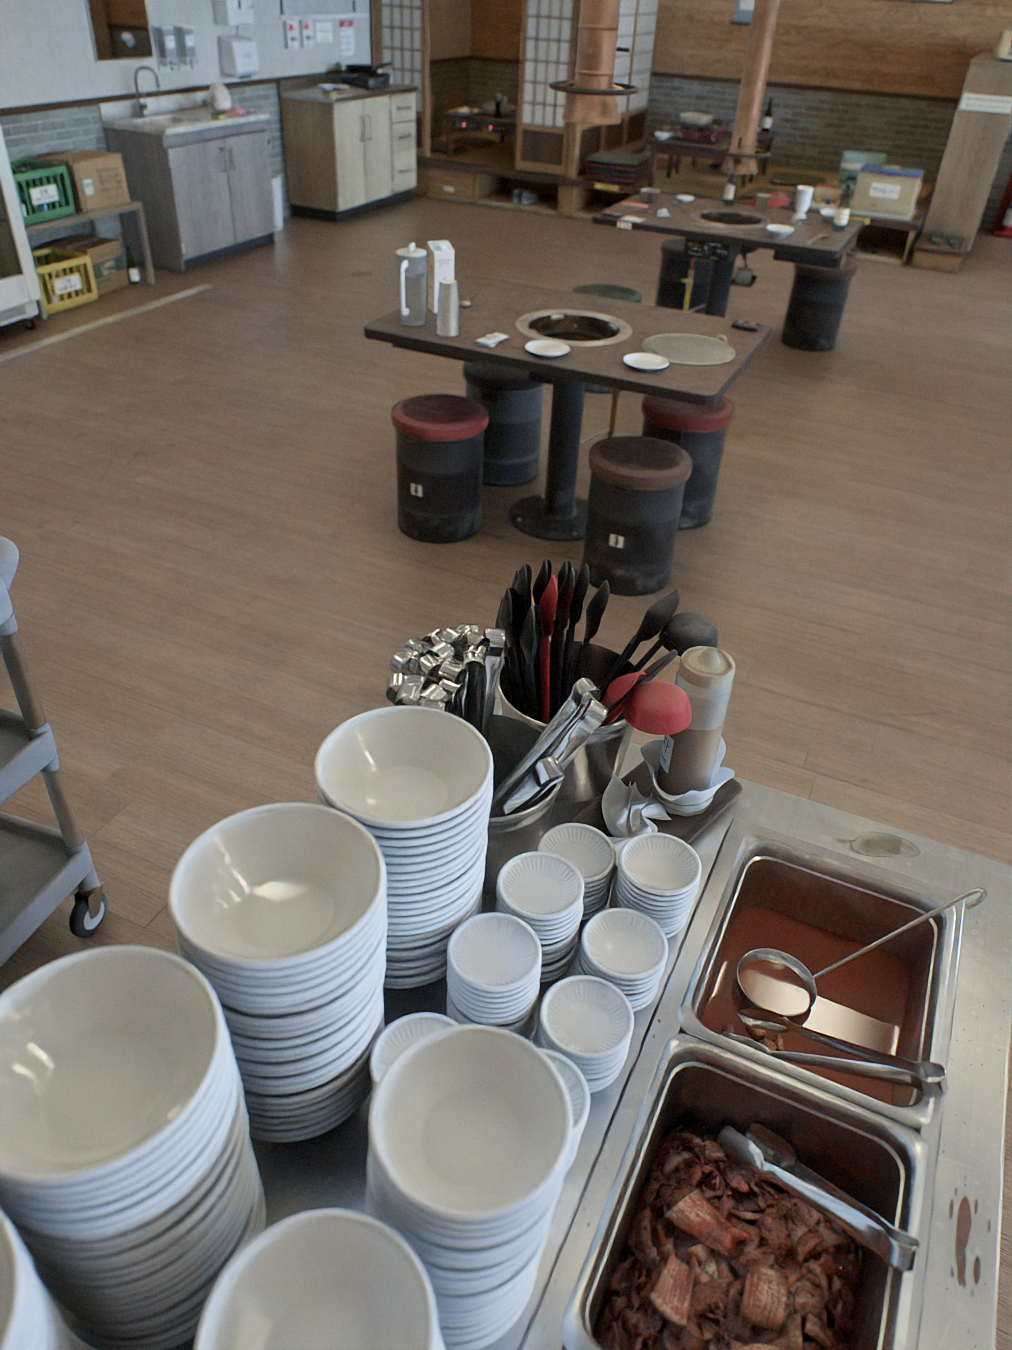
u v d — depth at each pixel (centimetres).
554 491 357.9
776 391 492.0
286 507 367.5
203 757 252.5
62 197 529.3
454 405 337.1
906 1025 113.6
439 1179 66.5
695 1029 101.9
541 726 120.5
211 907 77.8
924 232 746.9
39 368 474.5
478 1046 72.5
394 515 365.9
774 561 349.6
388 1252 61.4
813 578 340.9
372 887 77.3
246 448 409.1
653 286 644.1
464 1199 64.6
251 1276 60.2
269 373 482.3
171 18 611.5
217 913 77.8
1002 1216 166.9
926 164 832.5
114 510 359.7
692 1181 97.2
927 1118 95.0
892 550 360.1
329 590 321.0
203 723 263.6
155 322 539.3
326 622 305.7
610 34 273.4
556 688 131.7
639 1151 91.4
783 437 443.5
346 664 288.2
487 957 94.9
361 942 74.7
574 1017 95.4
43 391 450.8
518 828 109.4
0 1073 63.8
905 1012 116.7
